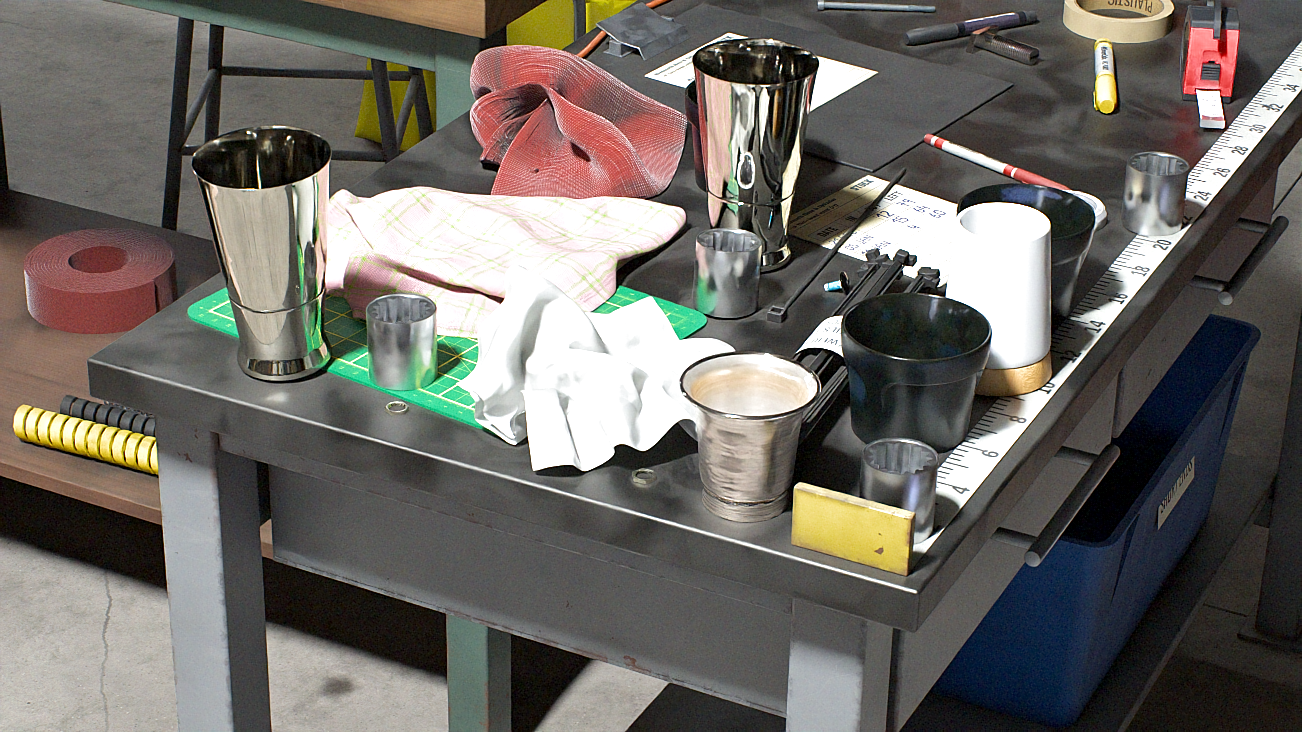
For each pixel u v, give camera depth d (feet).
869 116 7.176
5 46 15.433
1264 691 9.920
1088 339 6.056
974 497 5.434
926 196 6.736
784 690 5.779
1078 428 6.504
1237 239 7.624
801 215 6.621
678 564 5.360
